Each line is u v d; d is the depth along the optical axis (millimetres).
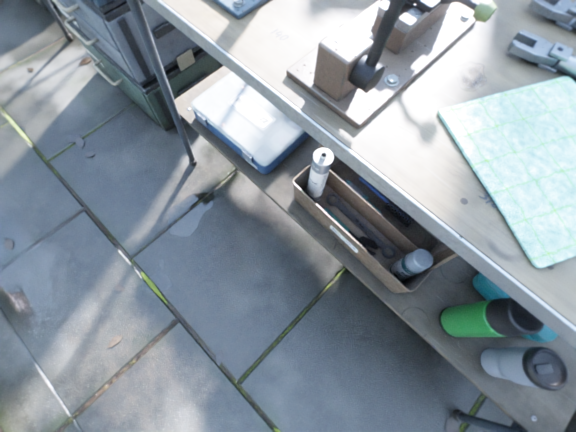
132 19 939
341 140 358
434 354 1068
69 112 1417
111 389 1010
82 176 1297
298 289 1141
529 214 319
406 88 389
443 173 344
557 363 636
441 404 1013
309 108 374
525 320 572
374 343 1077
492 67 405
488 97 380
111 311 1099
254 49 408
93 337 1066
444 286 856
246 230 1221
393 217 925
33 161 1317
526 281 301
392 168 345
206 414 989
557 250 306
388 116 372
